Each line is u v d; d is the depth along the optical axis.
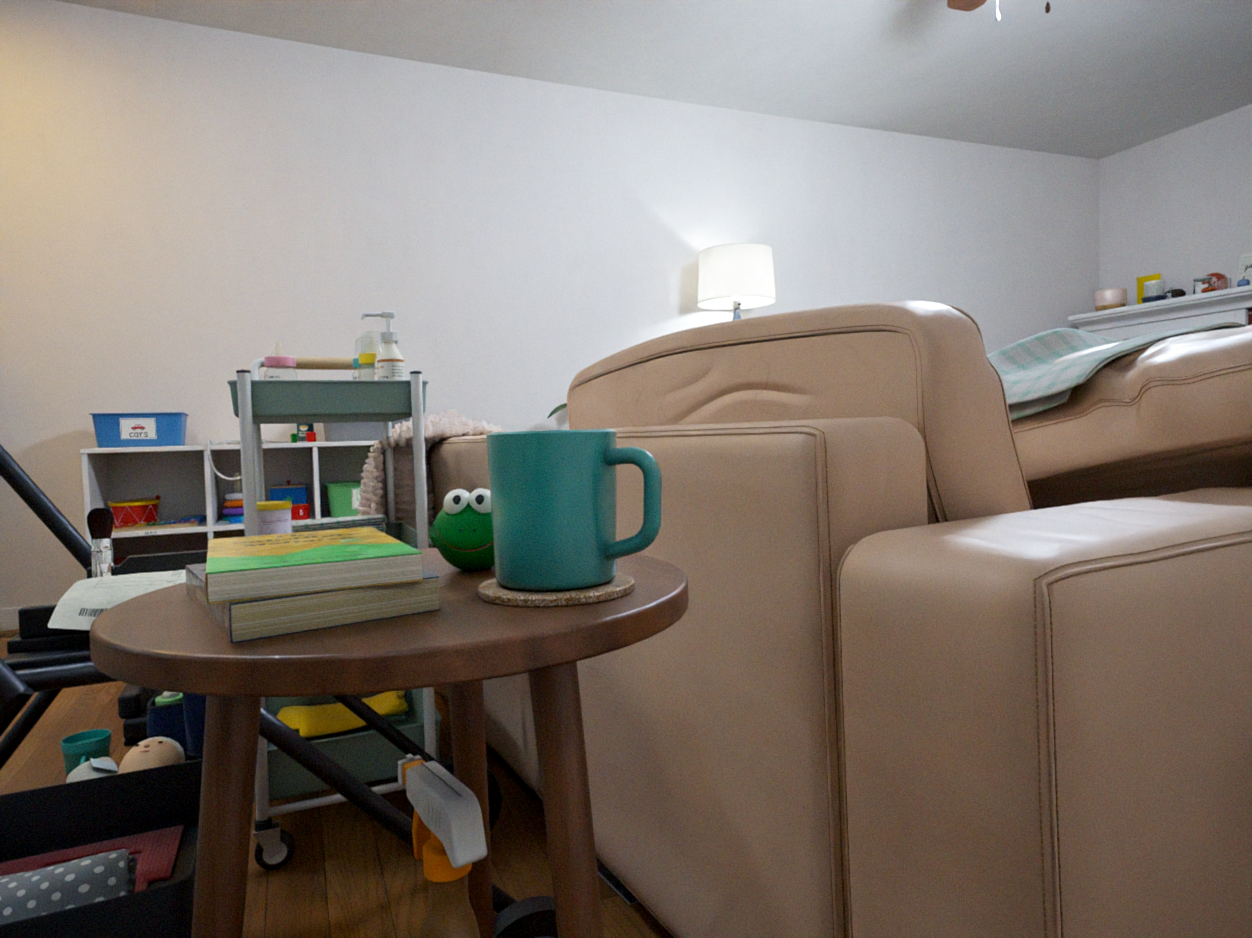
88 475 2.971
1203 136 4.892
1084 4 3.473
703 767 0.906
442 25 3.436
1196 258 4.947
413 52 3.662
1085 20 3.608
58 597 3.259
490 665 0.394
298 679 0.377
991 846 0.567
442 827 0.546
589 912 0.492
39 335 3.215
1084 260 5.458
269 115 3.512
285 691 0.377
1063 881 0.542
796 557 0.744
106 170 3.290
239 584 0.414
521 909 0.915
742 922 0.858
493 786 1.357
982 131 4.874
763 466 0.779
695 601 0.901
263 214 3.510
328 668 0.377
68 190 3.243
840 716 0.732
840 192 4.682
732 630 0.840
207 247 3.431
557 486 0.474
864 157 4.741
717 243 4.377
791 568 0.750
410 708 1.741
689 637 0.916
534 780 1.403
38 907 0.817
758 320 1.021
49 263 3.223
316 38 3.523
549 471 0.473
